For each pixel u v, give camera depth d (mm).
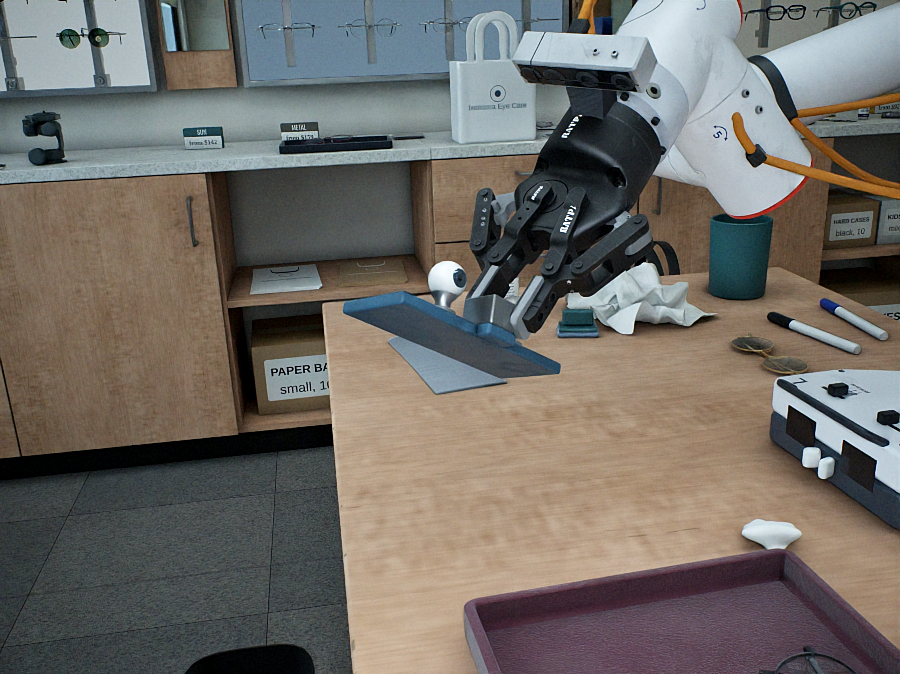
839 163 784
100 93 2314
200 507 2137
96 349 2177
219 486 2237
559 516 598
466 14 2413
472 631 452
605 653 454
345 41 2382
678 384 817
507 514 603
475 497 627
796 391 624
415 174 2445
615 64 529
